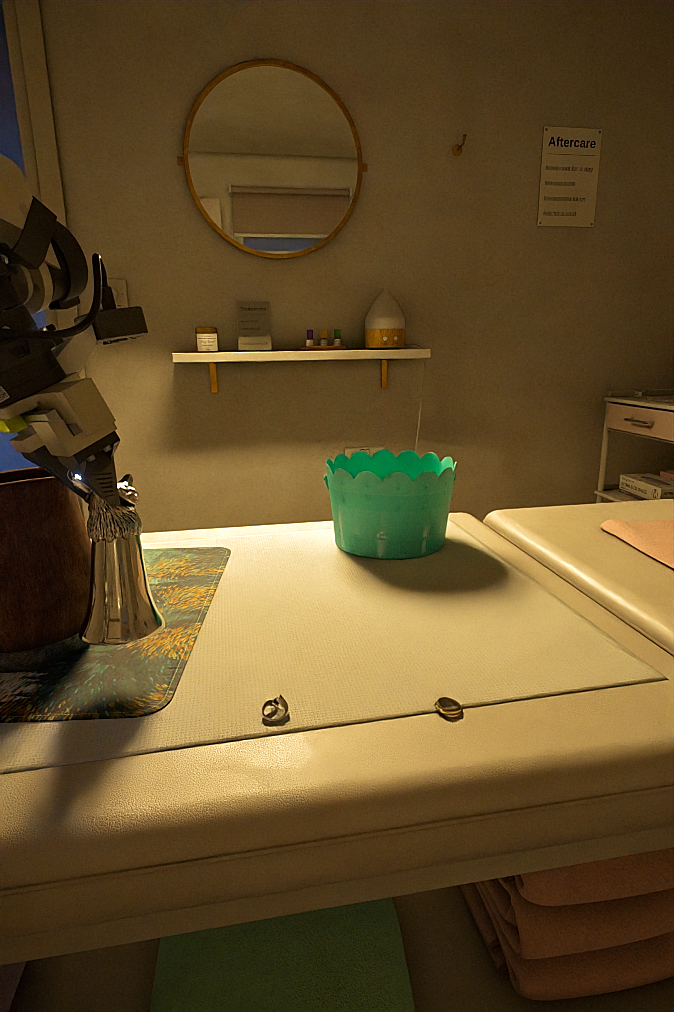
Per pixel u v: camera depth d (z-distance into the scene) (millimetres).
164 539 906
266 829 370
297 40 1703
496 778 402
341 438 2025
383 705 477
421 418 2057
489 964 721
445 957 730
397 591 699
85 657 557
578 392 2136
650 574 739
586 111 1893
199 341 1769
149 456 1927
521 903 661
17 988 702
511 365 2066
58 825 363
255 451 1984
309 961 645
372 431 2038
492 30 1786
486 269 1965
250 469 1997
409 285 1935
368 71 1755
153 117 1689
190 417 1919
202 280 1821
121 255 1764
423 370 2015
